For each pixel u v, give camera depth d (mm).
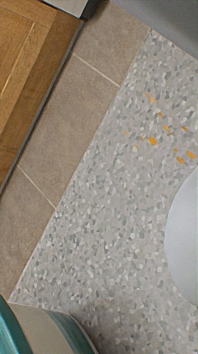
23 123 1916
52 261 364
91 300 332
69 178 1758
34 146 1919
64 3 1642
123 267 318
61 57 1860
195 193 214
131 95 336
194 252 210
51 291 359
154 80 324
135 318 305
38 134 1913
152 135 318
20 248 1882
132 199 321
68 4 1651
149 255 306
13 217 1940
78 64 1817
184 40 85
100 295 327
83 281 340
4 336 280
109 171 339
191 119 300
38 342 291
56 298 355
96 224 339
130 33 1663
